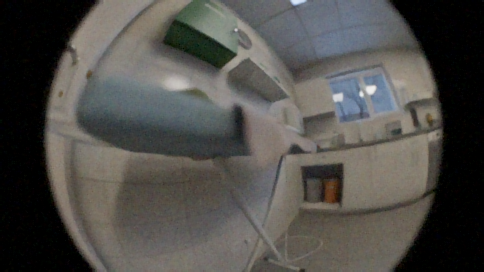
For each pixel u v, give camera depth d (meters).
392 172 0.525
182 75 0.427
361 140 1.165
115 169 0.206
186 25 0.290
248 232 0.583
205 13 0.358
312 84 1.588
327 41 1.162
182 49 0.412
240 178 0.609
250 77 0.688
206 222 0.412
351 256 0.290
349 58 1.281
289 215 1.074
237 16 0.914
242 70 0.620
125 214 0.191
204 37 0.374
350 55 1.248
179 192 0.363
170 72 0.384
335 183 1.150
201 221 0.396
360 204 0.753
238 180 0.596
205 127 0.065
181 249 0.290
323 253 0.474
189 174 0.408
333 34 0.985
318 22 0.881
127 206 0.206
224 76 0.624
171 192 0.340
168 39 0.331
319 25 0.925
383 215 0.444
